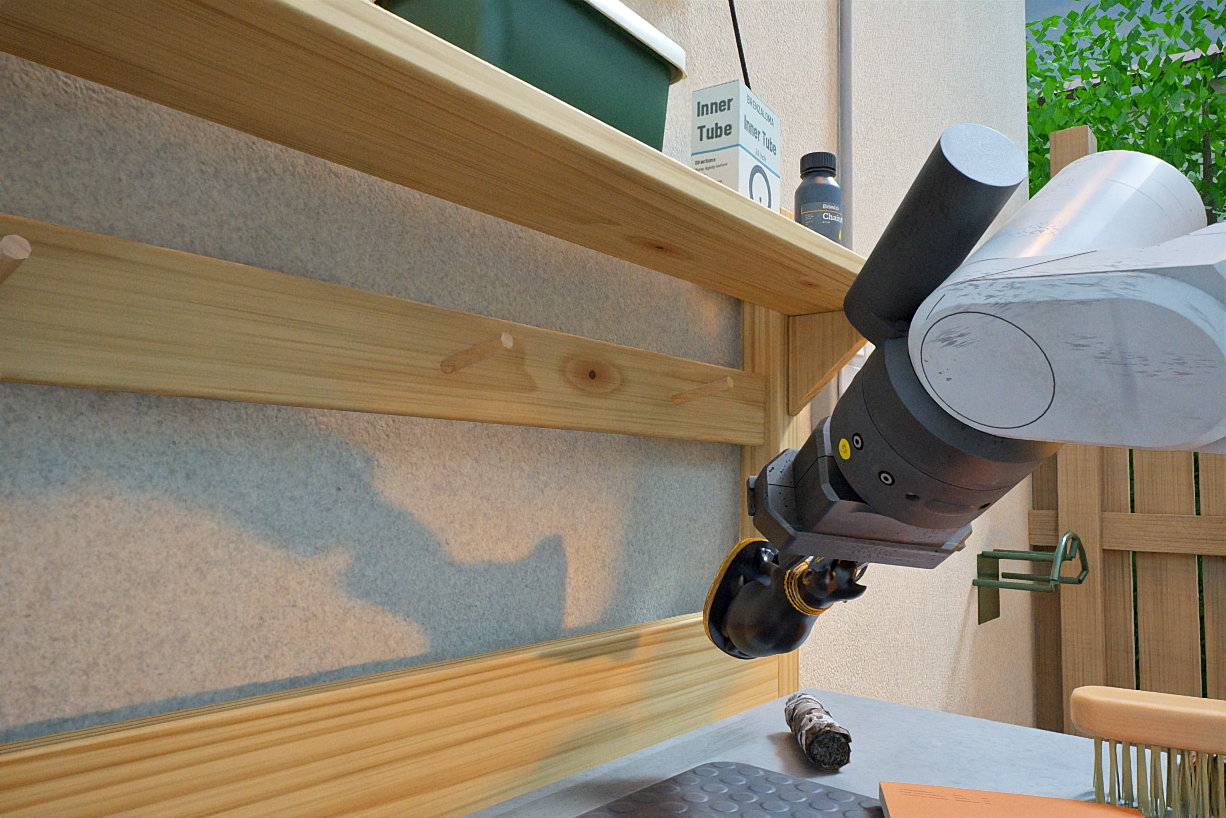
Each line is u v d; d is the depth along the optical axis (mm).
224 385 429
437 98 380
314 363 468
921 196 330
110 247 390
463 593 593
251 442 479
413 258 570
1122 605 1645
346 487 525
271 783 423
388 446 549
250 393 439
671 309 797
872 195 1175
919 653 1246
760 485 476
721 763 611
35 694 395
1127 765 539
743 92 635
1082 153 1687
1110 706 542
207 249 464
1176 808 521
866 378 390
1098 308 260
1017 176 314
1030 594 1723
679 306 807
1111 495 1671
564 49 452
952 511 385
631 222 557
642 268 765
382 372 502
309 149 443
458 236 601
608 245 612
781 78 982
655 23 794
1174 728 524
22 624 392
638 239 596
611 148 451
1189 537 1557
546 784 571
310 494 506
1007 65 1739
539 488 654
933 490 378
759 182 656
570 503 680
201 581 455
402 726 484
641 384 693
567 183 486
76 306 379
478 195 509
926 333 310
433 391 530
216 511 462
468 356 519
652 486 764
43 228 370
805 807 531
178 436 449
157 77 365
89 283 383
